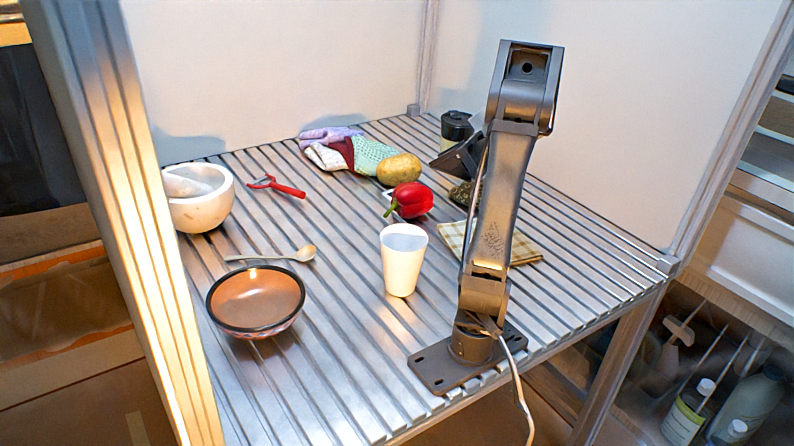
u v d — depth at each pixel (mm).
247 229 1029
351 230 1045
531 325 856
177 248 365
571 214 1138
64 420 1469
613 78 1018
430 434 1495
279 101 1291
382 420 703
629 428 1370
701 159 923
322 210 1098
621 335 1121
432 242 1027
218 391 734
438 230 1056
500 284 709
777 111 1204
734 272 992
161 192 337
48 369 1505
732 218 967
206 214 949
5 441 1409
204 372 440
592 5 1009
